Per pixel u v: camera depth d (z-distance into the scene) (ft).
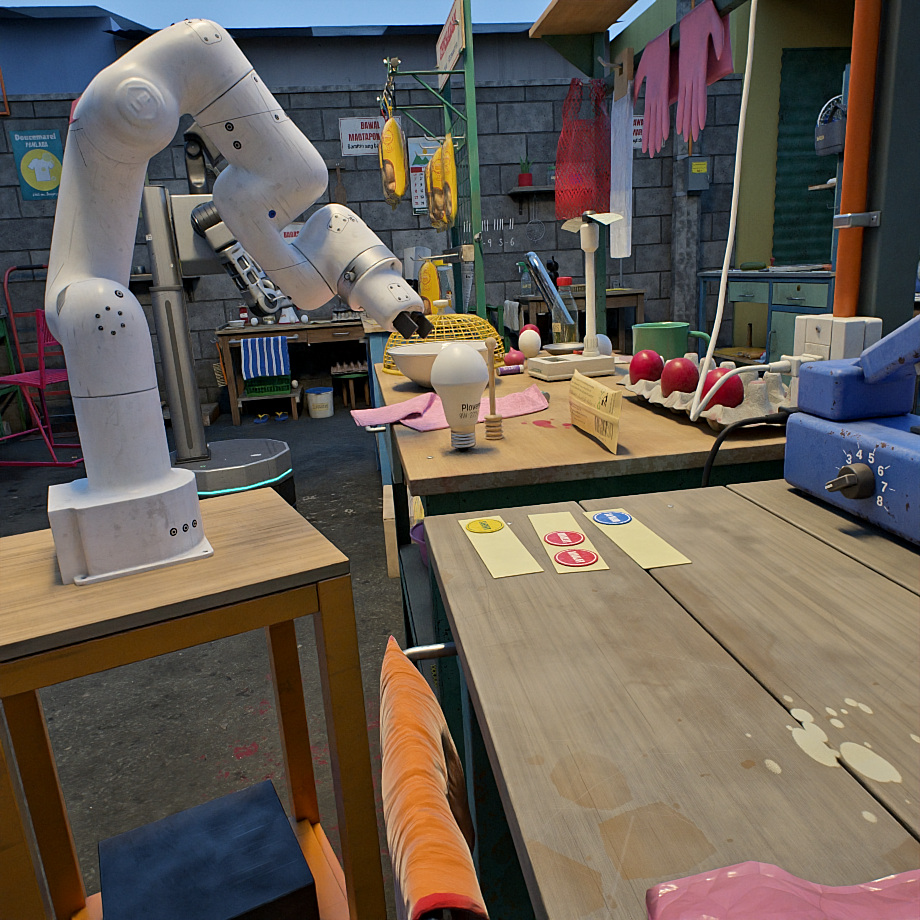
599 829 0.805
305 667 5.877
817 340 2.109
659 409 2.969
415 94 16.227
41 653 2.004
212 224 8.126
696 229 17.073
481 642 1.220
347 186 16.491
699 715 0.993
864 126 1.944
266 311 8.630
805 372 1.793
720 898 0.678
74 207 2.527
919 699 0.999
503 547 1.617
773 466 2.445
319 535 2.605
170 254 8.674
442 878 1.023
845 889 0.705
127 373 2.307
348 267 2.632
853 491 1.559
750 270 14.041
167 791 4.537
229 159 2.489
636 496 1.916
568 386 3.641
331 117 16.090
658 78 3.749
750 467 2.434
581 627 1.250
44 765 2.928
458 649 1.291
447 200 6.707
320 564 2.343
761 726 0.962
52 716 5.415
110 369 2.277
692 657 1.136
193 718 5.282
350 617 2.423
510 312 16.728
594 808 0.837
